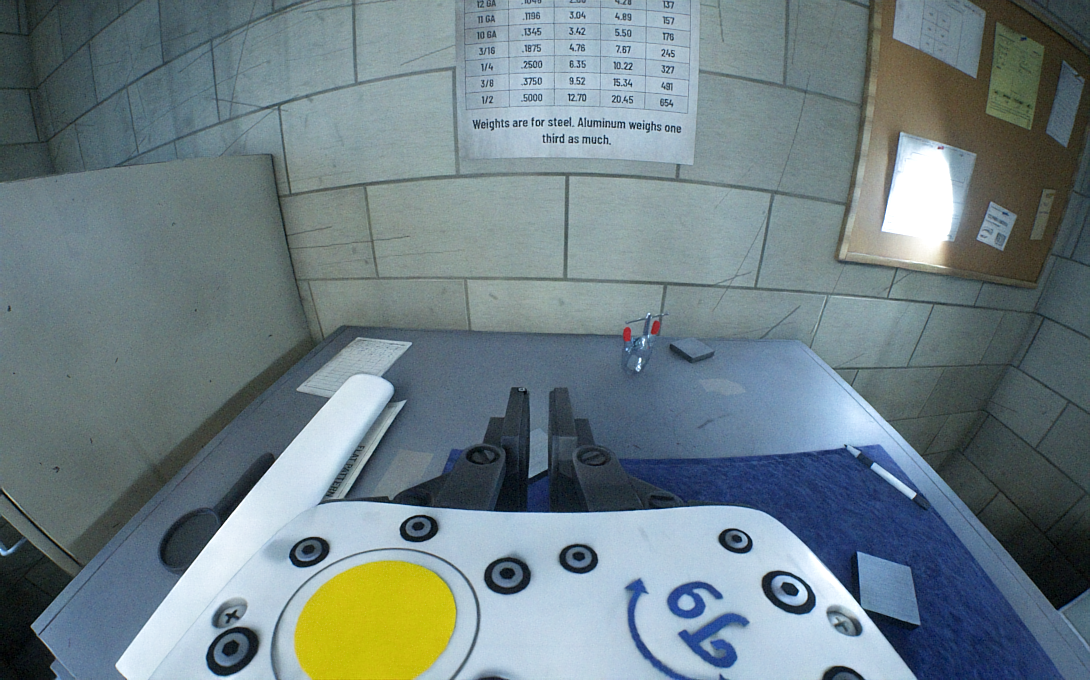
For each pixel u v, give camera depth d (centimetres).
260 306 60.5
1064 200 39.6
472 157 58.0
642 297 67.5
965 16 30.7
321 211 64.2
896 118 43.9
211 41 46.8
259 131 56.5
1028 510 49.8
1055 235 43.6
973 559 18.7
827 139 49.4
